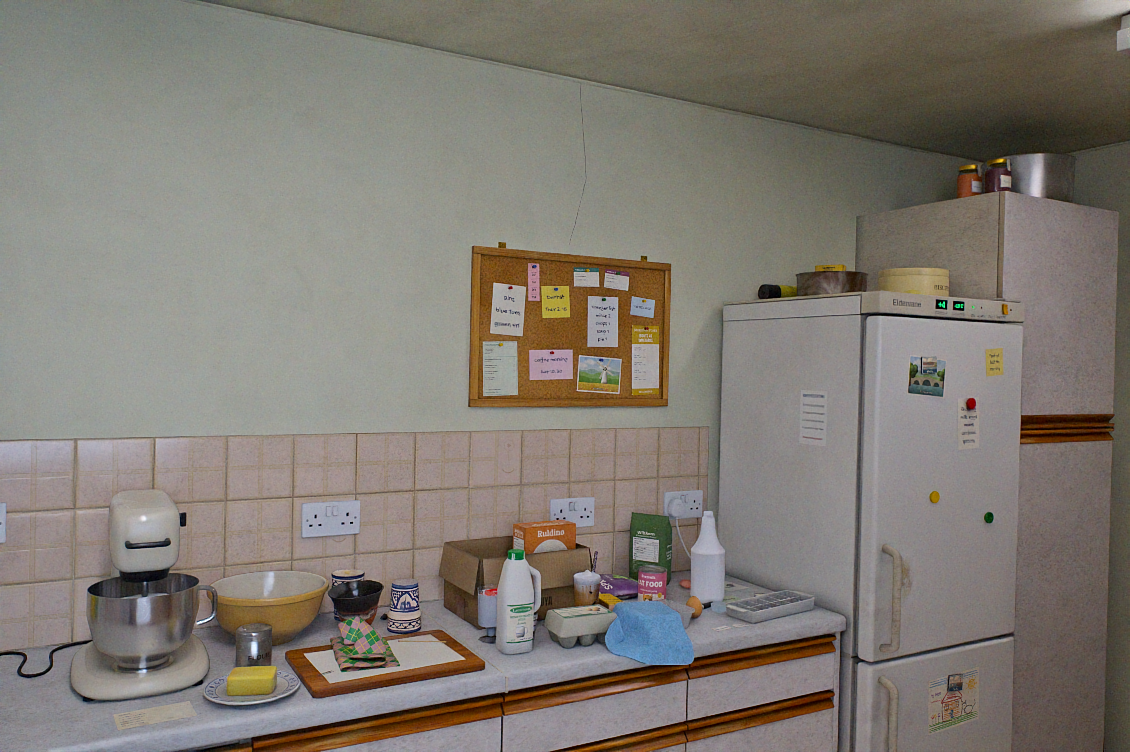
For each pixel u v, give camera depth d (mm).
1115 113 2719
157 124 1983
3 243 1845
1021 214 2612
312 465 2161
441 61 2311
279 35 2109
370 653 1827
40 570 1883
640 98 2619
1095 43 2150
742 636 2095
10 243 1851
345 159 2192
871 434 2219
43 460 1881
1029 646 2673
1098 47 2176
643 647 1967
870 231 3013
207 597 2048
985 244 2627
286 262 2127
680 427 2708
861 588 2240
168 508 1681
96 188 1927
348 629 1848
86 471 1922
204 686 1684
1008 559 2474
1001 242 2583
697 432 2739
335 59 2175
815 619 2228
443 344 2329
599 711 1921
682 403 2717
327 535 2173
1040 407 2676
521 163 2431
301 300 2147
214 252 2047
